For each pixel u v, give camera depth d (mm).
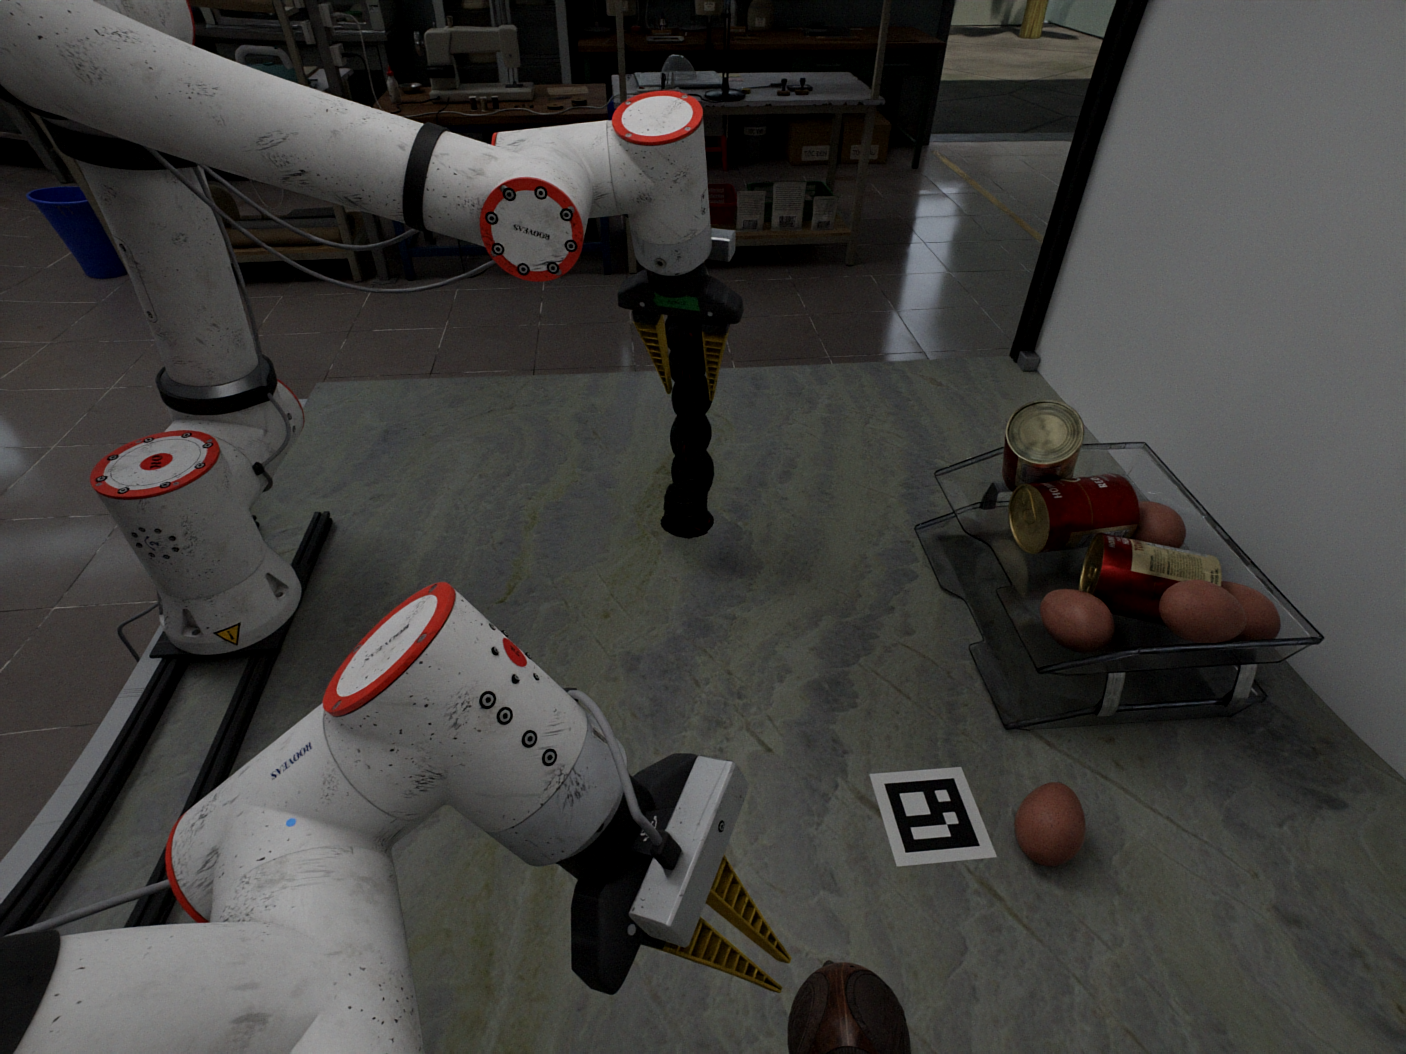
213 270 777
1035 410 881
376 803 357
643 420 1284
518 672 378
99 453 2763
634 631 924
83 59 530
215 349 814
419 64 5245
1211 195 972
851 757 795
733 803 413
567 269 618
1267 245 893
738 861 711
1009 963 644
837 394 1351
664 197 691
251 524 853
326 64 3295
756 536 1059
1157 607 770
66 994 255
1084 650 757
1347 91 817
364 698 336
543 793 377
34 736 1865
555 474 1167
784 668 883
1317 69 846
